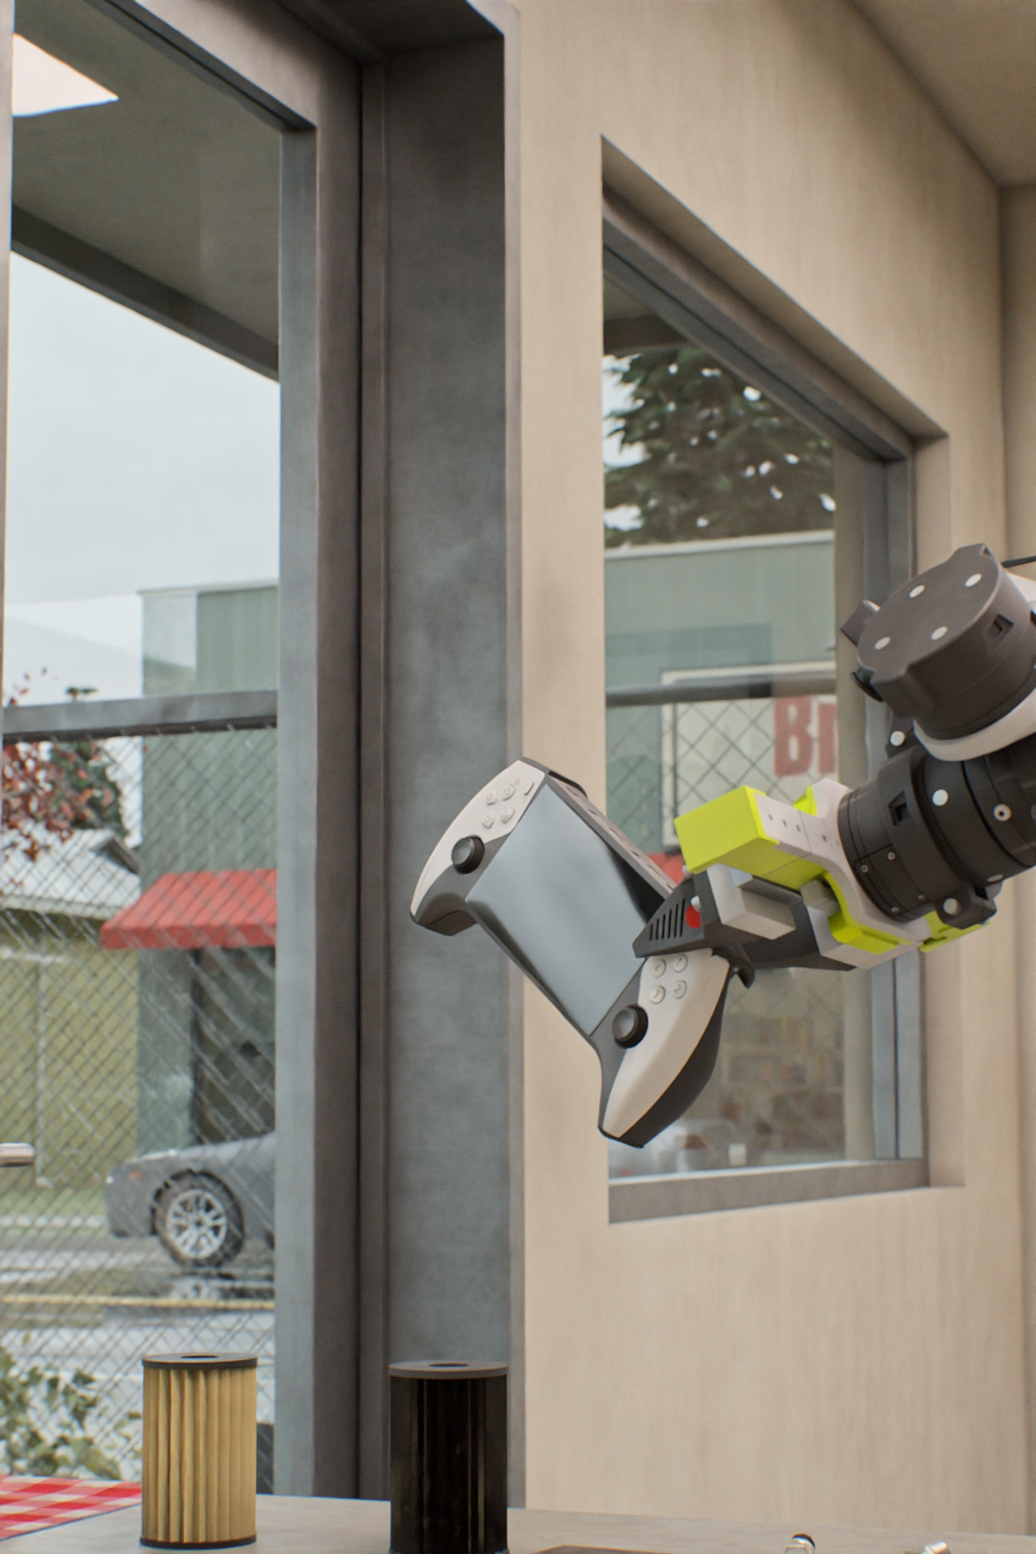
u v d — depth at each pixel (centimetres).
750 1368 352.4
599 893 116.6
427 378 295.8
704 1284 338.0
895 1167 440.6
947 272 473.3
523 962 118.3
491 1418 148.0
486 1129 284.9
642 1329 318.0
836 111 414.8
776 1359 362.1
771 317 399.5
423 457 295.1
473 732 289.8
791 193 391.8
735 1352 347.3
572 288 312.6
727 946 112.2
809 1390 374.4
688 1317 332.2
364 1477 284.8
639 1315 317.3
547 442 303.7
